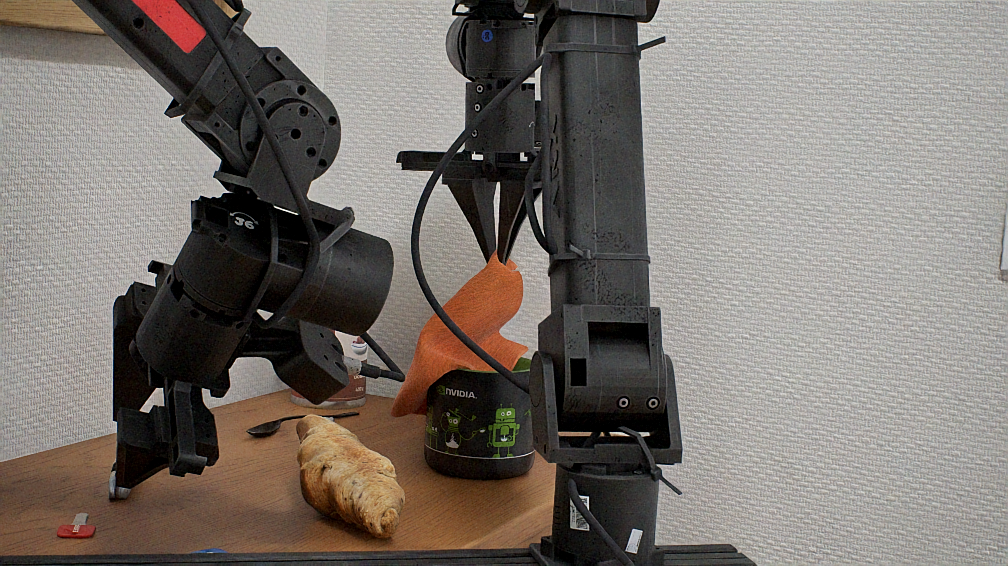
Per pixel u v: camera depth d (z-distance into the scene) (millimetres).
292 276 807
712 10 1310
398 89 1458
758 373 1318
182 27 770
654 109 1342
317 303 824
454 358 1176
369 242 842
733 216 1317
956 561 1253
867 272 1268
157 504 1020
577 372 832
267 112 795
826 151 1275
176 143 1288
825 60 1269
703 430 1346
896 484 1271
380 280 834
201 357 835
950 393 1244
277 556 825
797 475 1310
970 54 1215
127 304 901
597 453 809
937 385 1249
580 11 867
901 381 1262
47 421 1174
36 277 1145
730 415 1333
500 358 1207
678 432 824
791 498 1314
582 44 866
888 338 1264
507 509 1066
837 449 1292
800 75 1279
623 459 813
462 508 1061
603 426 829
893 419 1268
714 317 1332
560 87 863
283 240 811
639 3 877
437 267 1455
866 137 1258
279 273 804
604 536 794
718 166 1319
